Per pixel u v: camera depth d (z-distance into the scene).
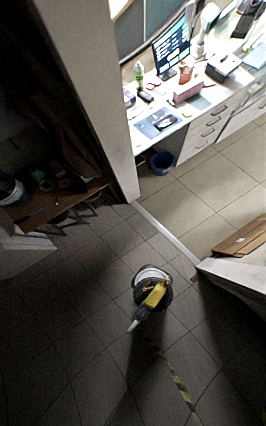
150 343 1.939
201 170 2.364
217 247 2.051
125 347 1.942
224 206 2.244
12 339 2.011
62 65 0.585
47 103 0.770
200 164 2.383
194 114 1.463
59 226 2.267
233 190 2.286
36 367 1.951
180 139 1.768
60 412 1.889
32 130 1.368
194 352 1.911
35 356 1.969
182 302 2.017
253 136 2.443
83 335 1.982
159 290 1.379
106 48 0.607
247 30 1.548
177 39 1.367
